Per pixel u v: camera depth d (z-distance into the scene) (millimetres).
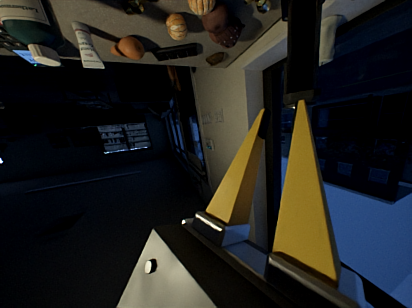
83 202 2272
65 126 3786
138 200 2169
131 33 365
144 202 2090
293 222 52
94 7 282
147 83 2134
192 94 1317
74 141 4281
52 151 4156
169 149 5398
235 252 62
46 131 4015
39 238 1522
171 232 75
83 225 1677
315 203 51
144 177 3241
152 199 2160
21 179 4038
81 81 2231
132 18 317
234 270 55
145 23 335
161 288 53
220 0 292
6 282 1069
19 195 2836
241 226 75
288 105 184
